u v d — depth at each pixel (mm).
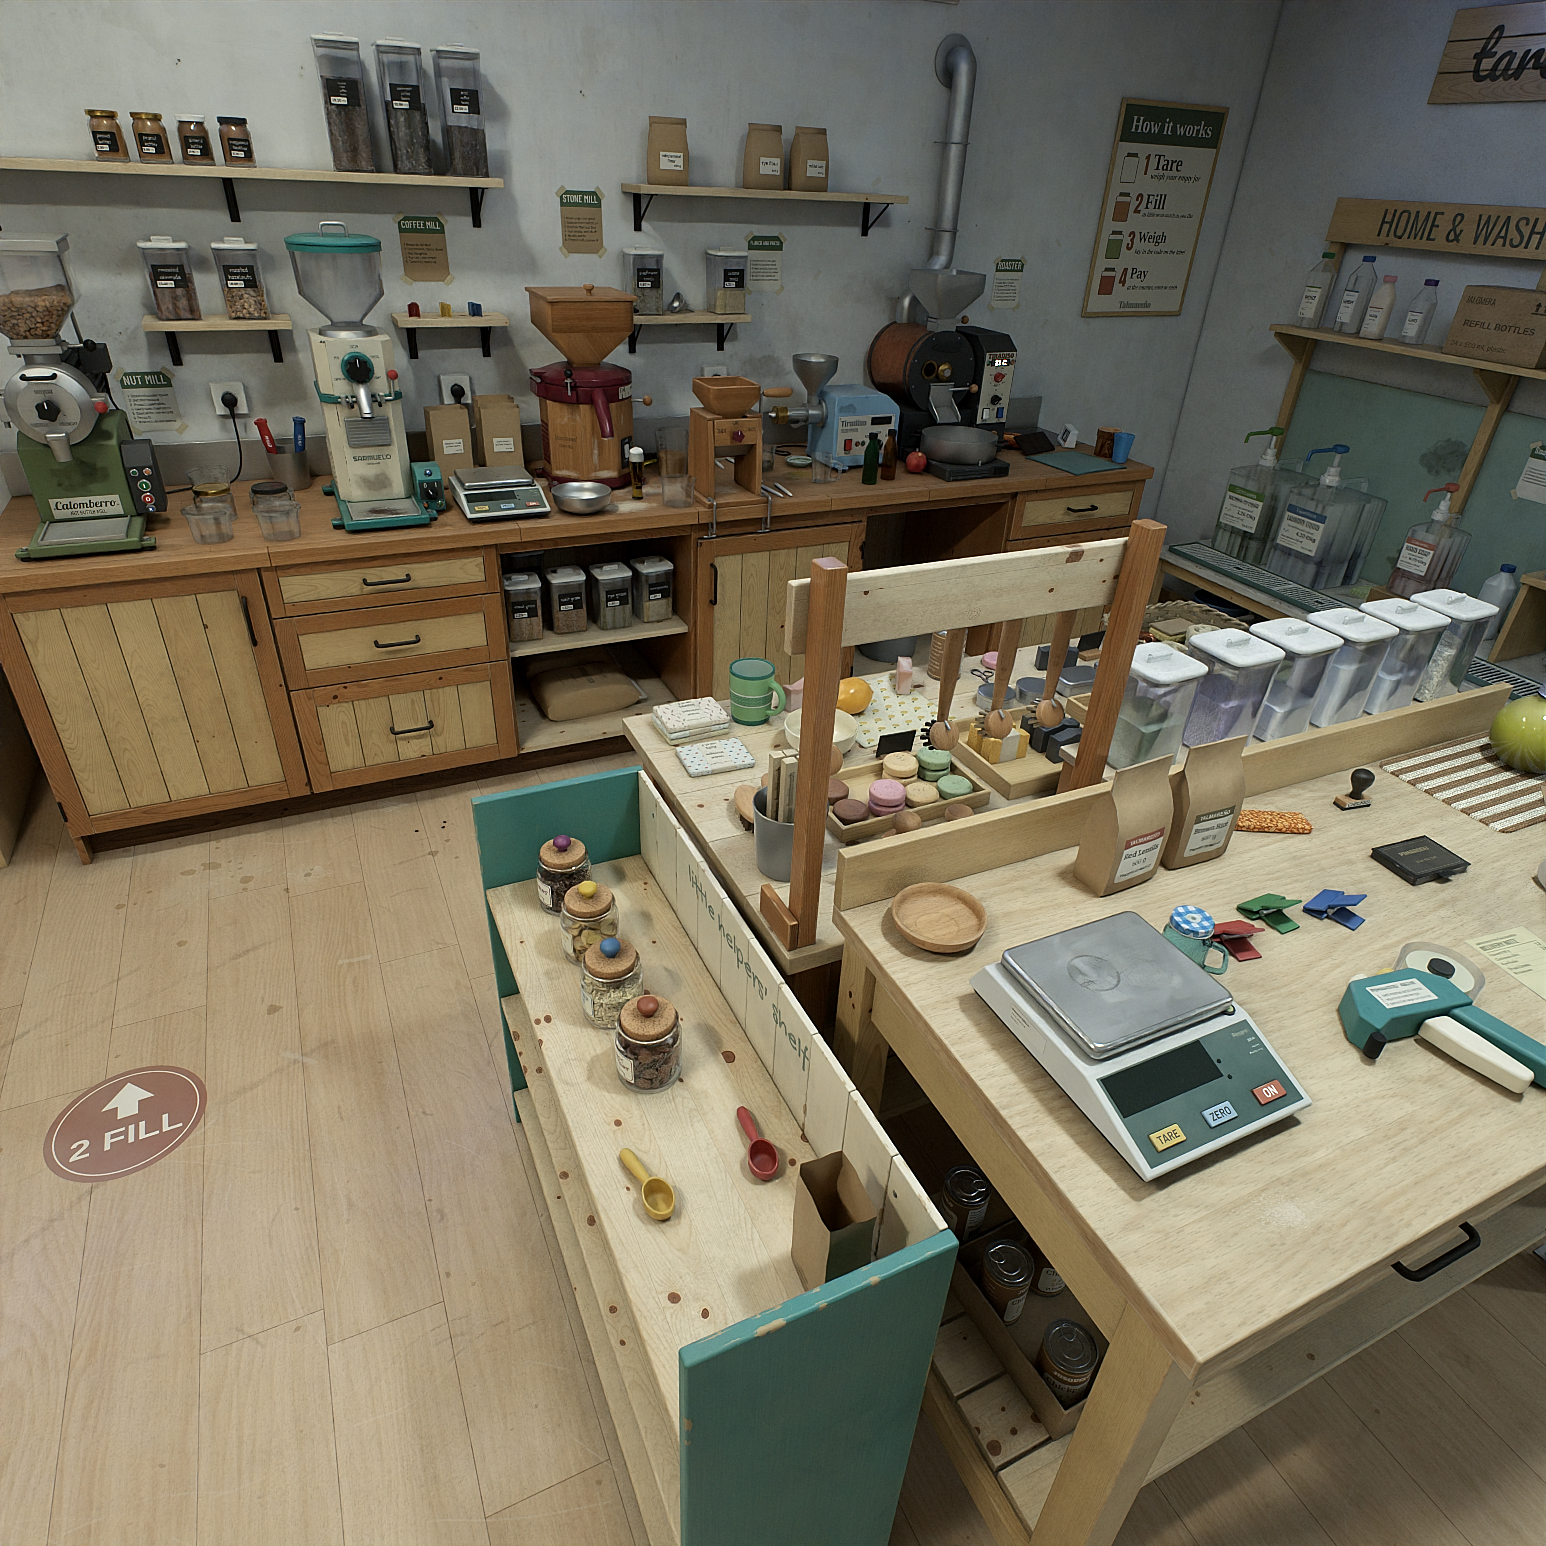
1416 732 1723
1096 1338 1481
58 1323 1657
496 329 3081
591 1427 1557
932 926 1273
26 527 2541
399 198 2807
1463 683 3021
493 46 2729
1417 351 3251
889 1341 1031
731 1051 1425
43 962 2375
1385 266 3531
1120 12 3439
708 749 1818
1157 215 3891
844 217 3376
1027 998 1085
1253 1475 1540
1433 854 1449
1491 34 3092
